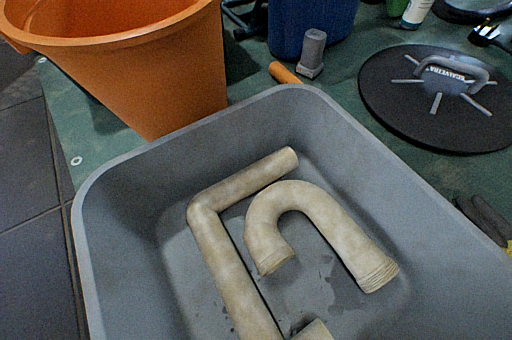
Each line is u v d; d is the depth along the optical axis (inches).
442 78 16.68
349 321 10.04
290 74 17.21
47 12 9.75
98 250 7.70
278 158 12.72
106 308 6.66
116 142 15.72
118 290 7.50
